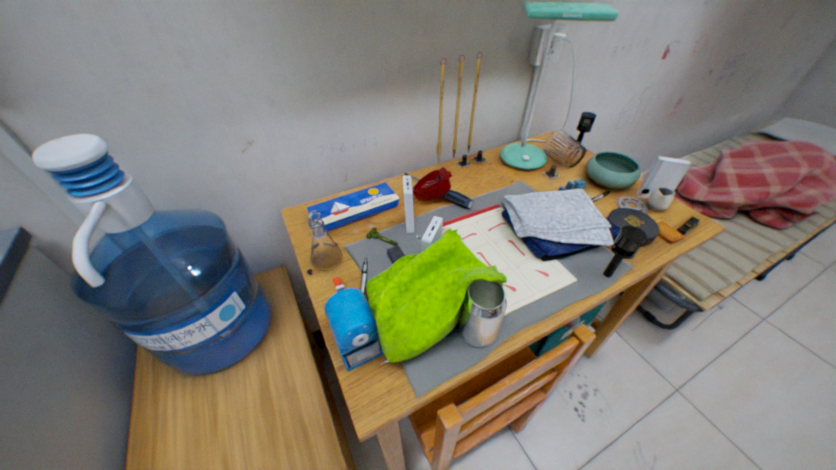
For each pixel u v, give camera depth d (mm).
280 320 766
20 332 497
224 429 601
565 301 594
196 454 573
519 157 920
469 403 533
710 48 1268
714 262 1151
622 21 957
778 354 1238
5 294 496
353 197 773
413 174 891
